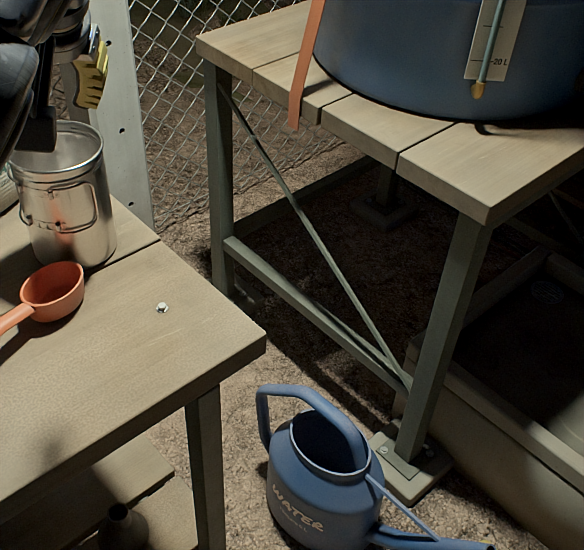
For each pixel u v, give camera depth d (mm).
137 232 840
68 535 1049
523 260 1522
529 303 1487
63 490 1103
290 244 1906
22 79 154
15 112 153
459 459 1379
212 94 1311
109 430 632
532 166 981
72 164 793
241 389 1535
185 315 742
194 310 747
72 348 702
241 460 1403
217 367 697
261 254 1871
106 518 1055
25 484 590
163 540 1049
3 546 1032
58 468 608
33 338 709
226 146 1398
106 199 759
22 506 603
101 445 634
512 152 1006
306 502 1167
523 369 1351
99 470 1131
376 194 2035
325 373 1577
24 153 752
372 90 1084
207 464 842
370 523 1201
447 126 1056
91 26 477
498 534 1308
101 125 1408
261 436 1323
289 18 1326
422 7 962
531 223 1646
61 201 712
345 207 2040
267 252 1878
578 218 2045
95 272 793
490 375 1336
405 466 1368
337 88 1128
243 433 1450
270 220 1650
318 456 1381
